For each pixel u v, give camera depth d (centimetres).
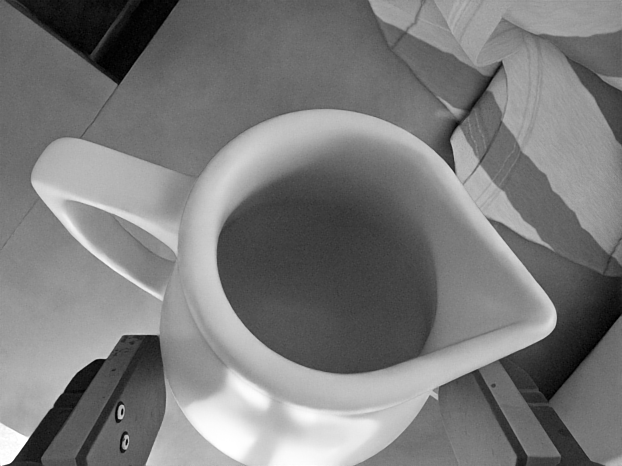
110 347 28.1
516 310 6.8
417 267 10.3
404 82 27.9
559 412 29.5
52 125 25.9
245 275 13.4
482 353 6.2
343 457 8.7
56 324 27.5
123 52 54.9
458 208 7.0
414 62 27.4
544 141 28.4
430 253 8.4
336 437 7.5
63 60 25.5
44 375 27.8
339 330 13.7
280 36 26.7
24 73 25.3
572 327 31.7
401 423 8.4
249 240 12.9
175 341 8.2
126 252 10.5
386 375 5.9
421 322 11.5
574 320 31.7
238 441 8.6
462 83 27.9
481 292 7.3
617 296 31.8
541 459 7.1
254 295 13.6
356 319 13.6
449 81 27.8
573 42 25.6
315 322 13.8
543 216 29.6
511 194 29.1
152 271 11.4
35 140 25.9
